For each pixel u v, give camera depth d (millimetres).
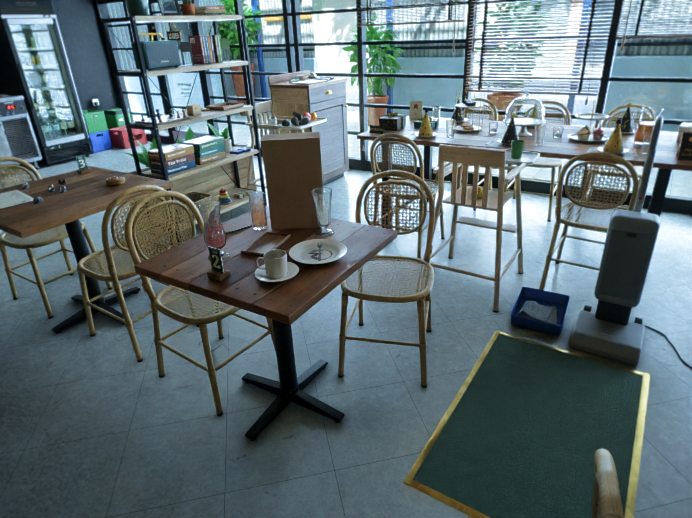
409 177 2200
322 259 1651
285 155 1786
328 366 2301
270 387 2115
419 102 4006
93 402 2141
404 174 2200
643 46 5909
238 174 4420
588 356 2289
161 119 3366
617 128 2726
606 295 2316
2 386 2266
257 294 1465
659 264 3096
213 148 3791
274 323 1895
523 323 2503
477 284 2958
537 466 1734
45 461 1852
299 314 1390
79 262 2420
